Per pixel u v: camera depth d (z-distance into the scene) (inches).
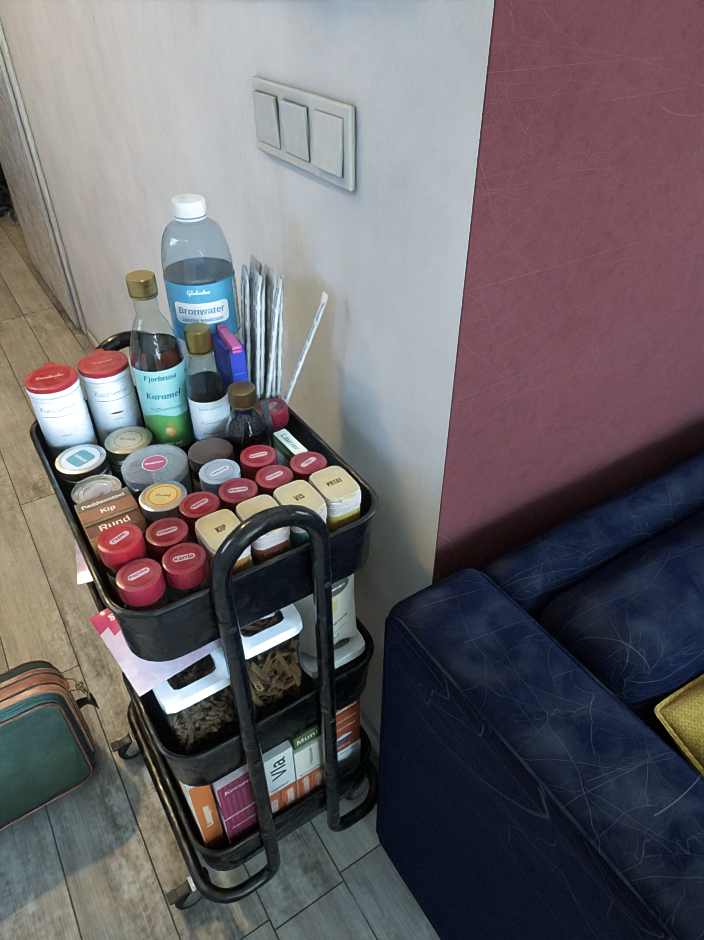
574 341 29.23
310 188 30.55
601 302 28.78
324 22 25.39
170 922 41.45
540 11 19.41
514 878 24.99
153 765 45.52
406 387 29.40
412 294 26.60
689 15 22.71
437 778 28.13
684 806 20.75
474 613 26.77
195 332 29.81
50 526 69.56
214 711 30.66
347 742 40.64
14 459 78.56
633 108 23.60
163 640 25.14
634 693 24.92
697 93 25.03
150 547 25.78
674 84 24.10
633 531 31.00
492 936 29.15
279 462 32.23
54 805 47.07
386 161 25.08
